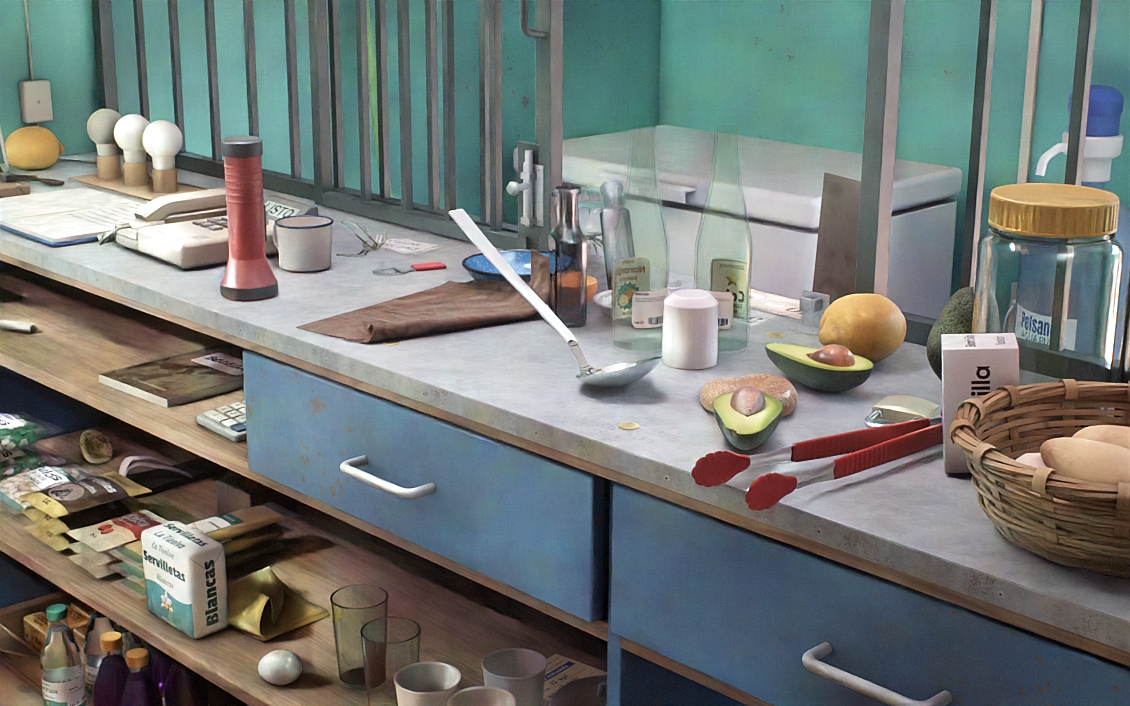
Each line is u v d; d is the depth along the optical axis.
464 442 1.590
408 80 2.252
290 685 2.060
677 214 3.179
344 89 3.276
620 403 1.550
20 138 2.698
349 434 1.729
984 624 1.191
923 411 1.483
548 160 2.063
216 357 2.294
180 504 2.645
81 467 2.808
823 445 1.385
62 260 2.118
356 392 1.707
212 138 2.675
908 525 1.263
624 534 1.450
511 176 3.638
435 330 1.774
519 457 1.535
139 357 2.335
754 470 1.377
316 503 1.833
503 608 2.276
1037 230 1.409
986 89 1.639
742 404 1.429
